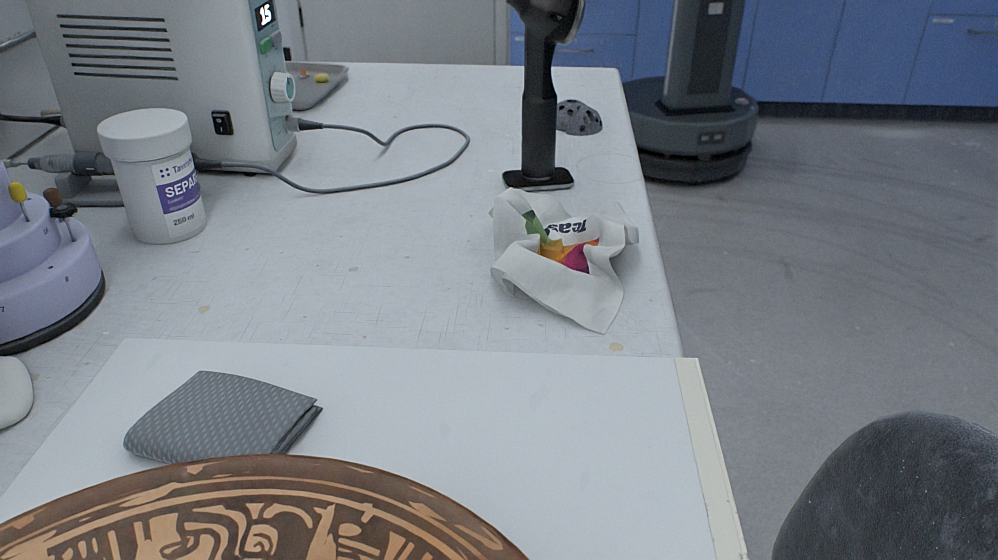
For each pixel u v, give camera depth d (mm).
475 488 429
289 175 786
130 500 368
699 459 447
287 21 3682
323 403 487
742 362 1871
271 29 739
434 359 525
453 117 927
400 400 490
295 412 459
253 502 374
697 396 494
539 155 743
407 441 459
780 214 2525
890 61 3024
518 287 612
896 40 2979
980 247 2350
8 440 466
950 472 433
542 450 454
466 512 357
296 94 986
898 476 472
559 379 508
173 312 580
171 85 731
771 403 1747
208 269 632
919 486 454
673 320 578
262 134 749
